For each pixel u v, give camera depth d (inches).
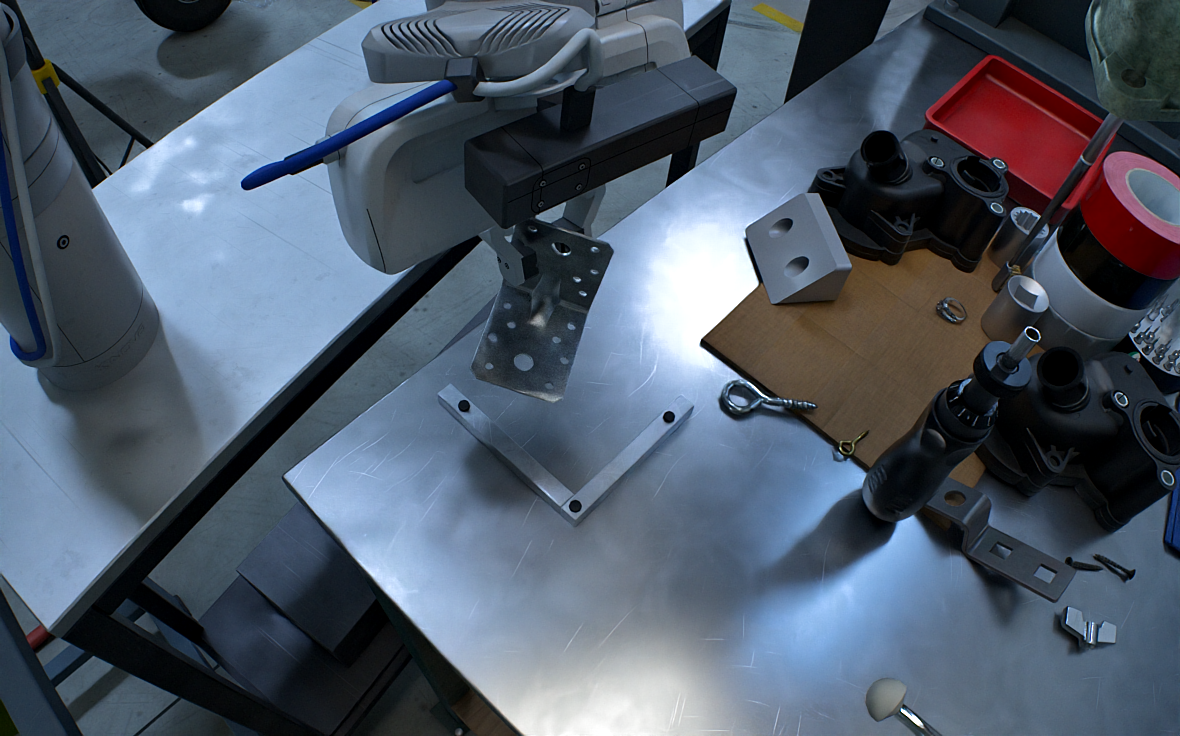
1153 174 17.95
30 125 12.61
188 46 85.32
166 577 49.02
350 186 12.07
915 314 21.61
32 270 14.16
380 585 16.39
